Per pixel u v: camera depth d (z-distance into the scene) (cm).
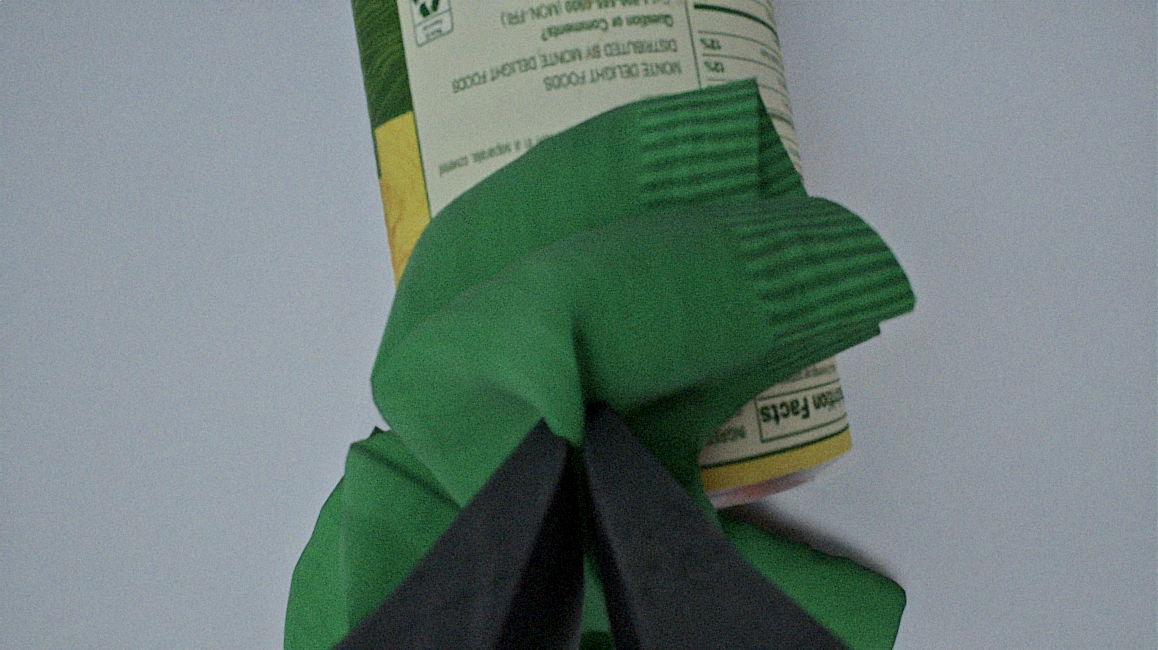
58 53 23.2
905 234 19.6
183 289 22.5
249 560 22.2
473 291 11.0
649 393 10.5
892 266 10.1
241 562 22.2
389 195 15.3
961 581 19.3
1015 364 19.1
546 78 13.2
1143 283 18.7
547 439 9.5
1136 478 18.7
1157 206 18.7
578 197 12.2
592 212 12.2
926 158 19.5
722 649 6.1
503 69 13.4
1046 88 19.1
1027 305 19.1
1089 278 18.9
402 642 6.6
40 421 23.2
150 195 22.7
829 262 10.2
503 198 12.3
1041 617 19.0
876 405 19.6
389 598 7.1
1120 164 18.8
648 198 12.4
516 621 7.1
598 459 8.9
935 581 19.4
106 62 23.0
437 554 7.6
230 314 22.3
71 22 23.2
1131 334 18.7
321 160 21.9
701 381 12.2
